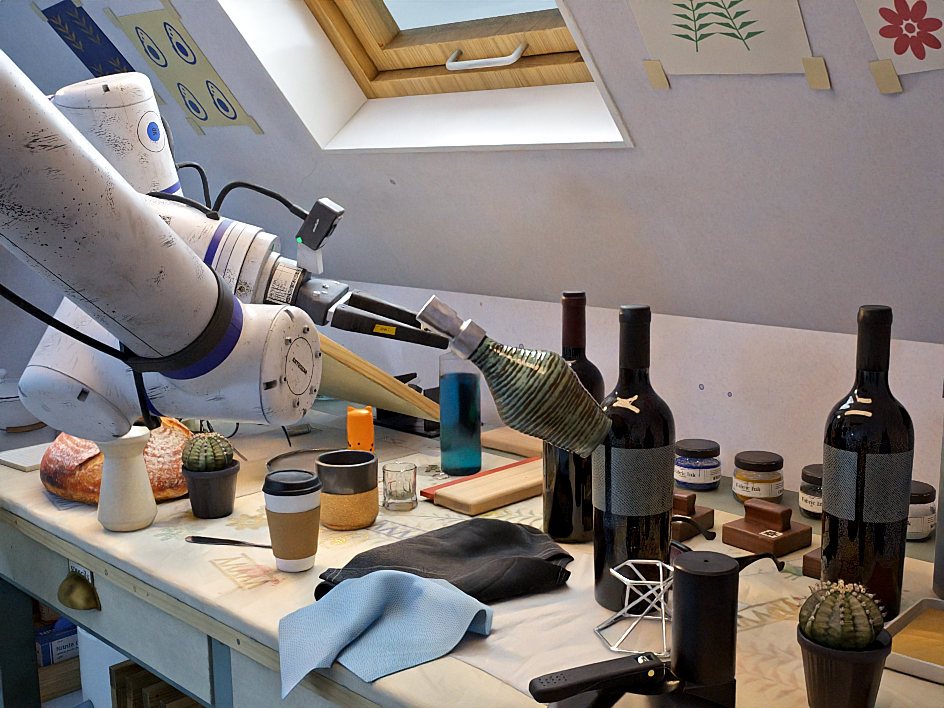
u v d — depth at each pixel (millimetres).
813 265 1396
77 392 900
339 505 1361
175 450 1500
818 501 1384
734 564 872
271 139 1936
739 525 1300
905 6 1040
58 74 2224
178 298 787
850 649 878
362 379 1648
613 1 1243
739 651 1022
